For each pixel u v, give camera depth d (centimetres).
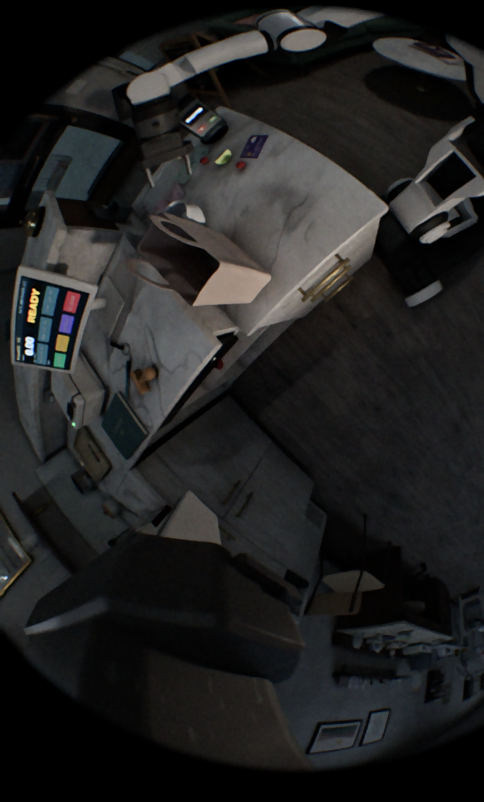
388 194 50.8
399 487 148.8
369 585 130.7
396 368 124.2
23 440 64.7
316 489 165.1
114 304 46.6
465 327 106.8
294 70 56.9
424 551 166.5
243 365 134.3
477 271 94.6
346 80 57.7
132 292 44.9
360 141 82.0
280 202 44.0
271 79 64.0
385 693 77.0
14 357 27.0
